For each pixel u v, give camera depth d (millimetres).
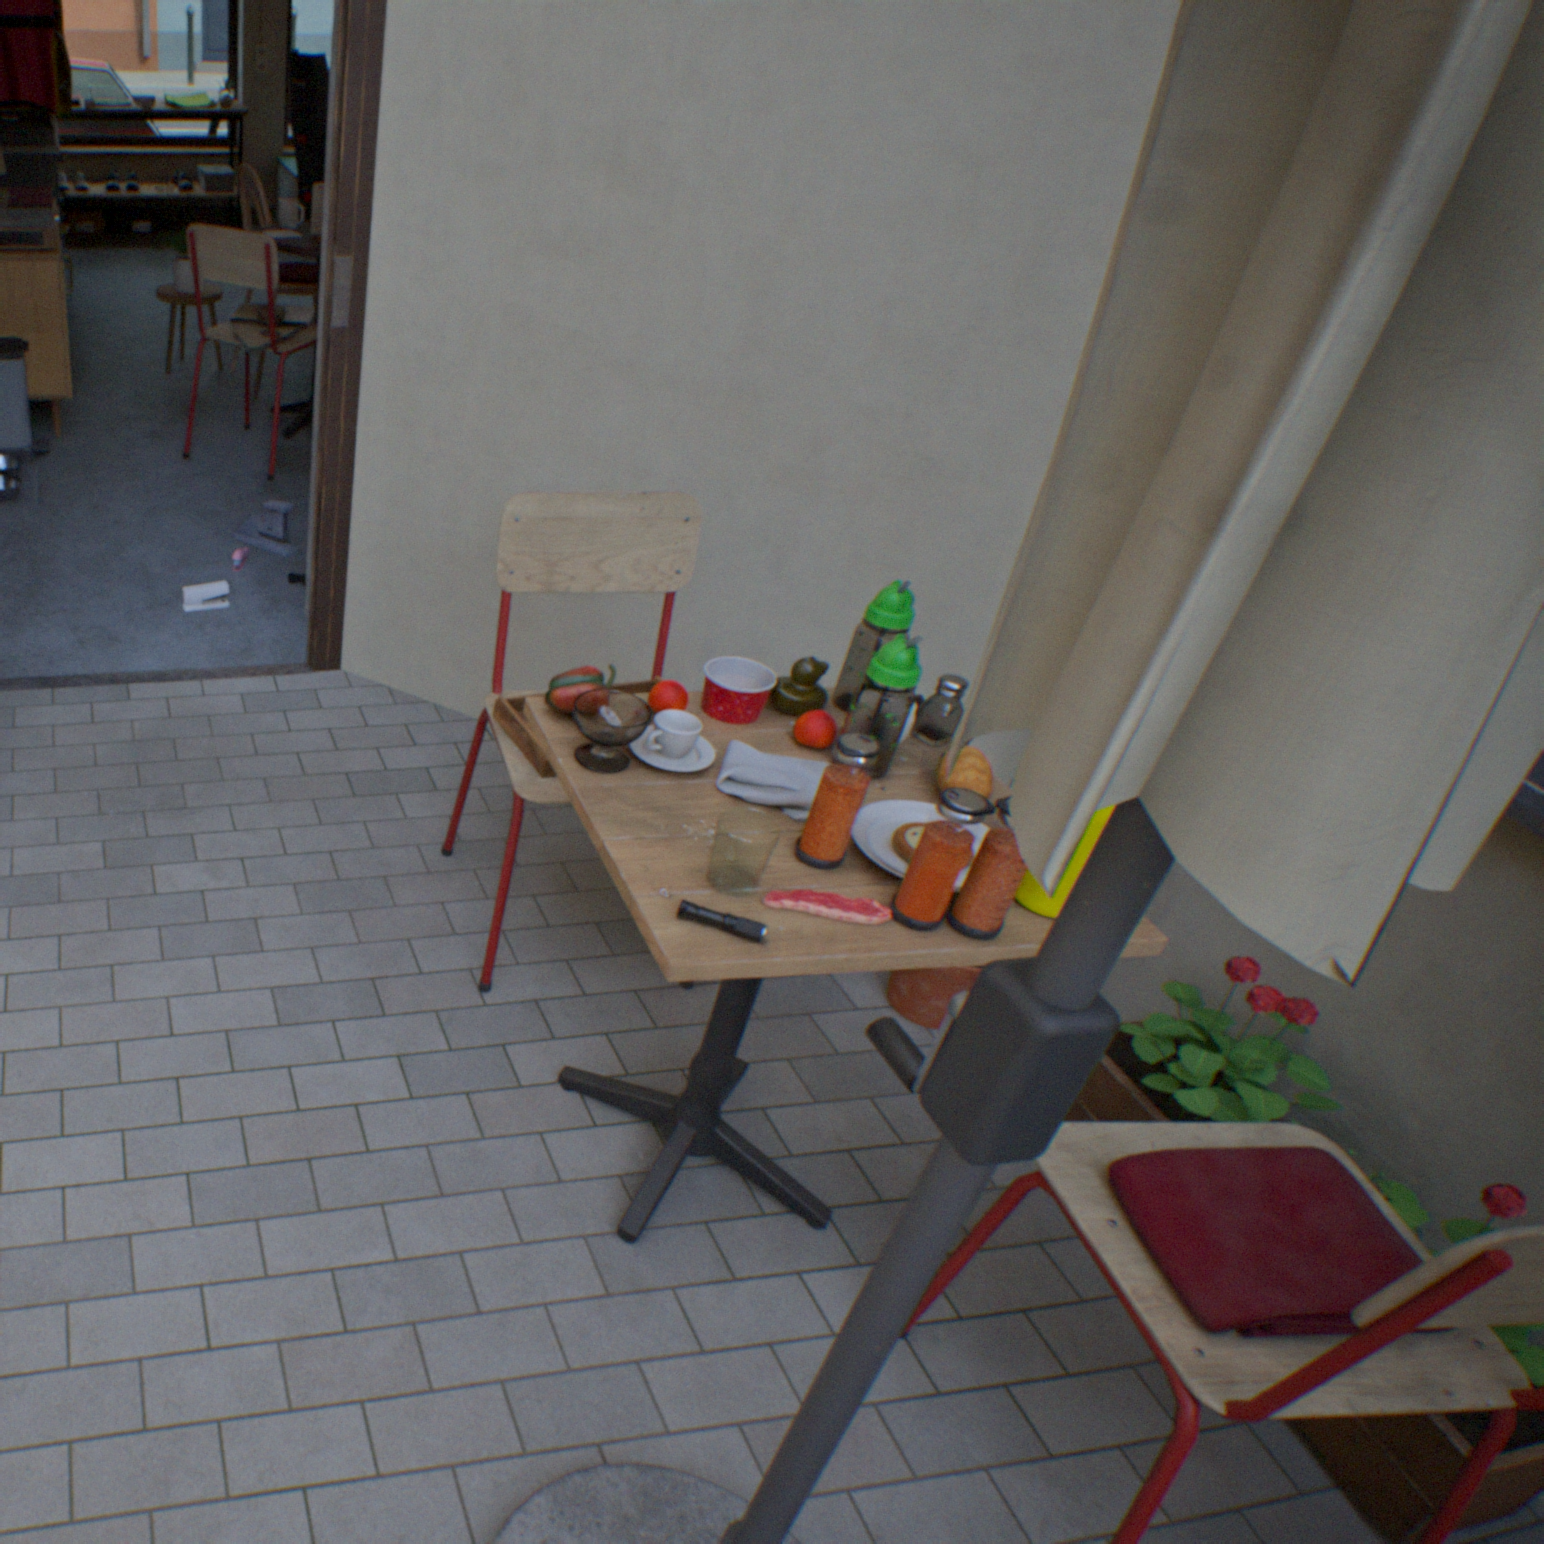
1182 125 540
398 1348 1762
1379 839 545
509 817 2847
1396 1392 1261
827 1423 1034
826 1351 1778
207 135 8628
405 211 2692
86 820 2795
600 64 2332
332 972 2400
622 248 2459
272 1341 1765
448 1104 2134
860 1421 1695
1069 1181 1475
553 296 2584
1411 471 491
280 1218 1934
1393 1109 1799
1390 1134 1805
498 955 2454
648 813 1614
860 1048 2272
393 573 3155
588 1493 1539
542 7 2346
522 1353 1761
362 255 2781
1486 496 476
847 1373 993
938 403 2258
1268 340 497
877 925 1439
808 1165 2049
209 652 3475
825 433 2393
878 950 1403
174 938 2471
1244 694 565
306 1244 1897
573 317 2579
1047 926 1445
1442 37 417
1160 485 565
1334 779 543
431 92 2542
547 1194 1986
